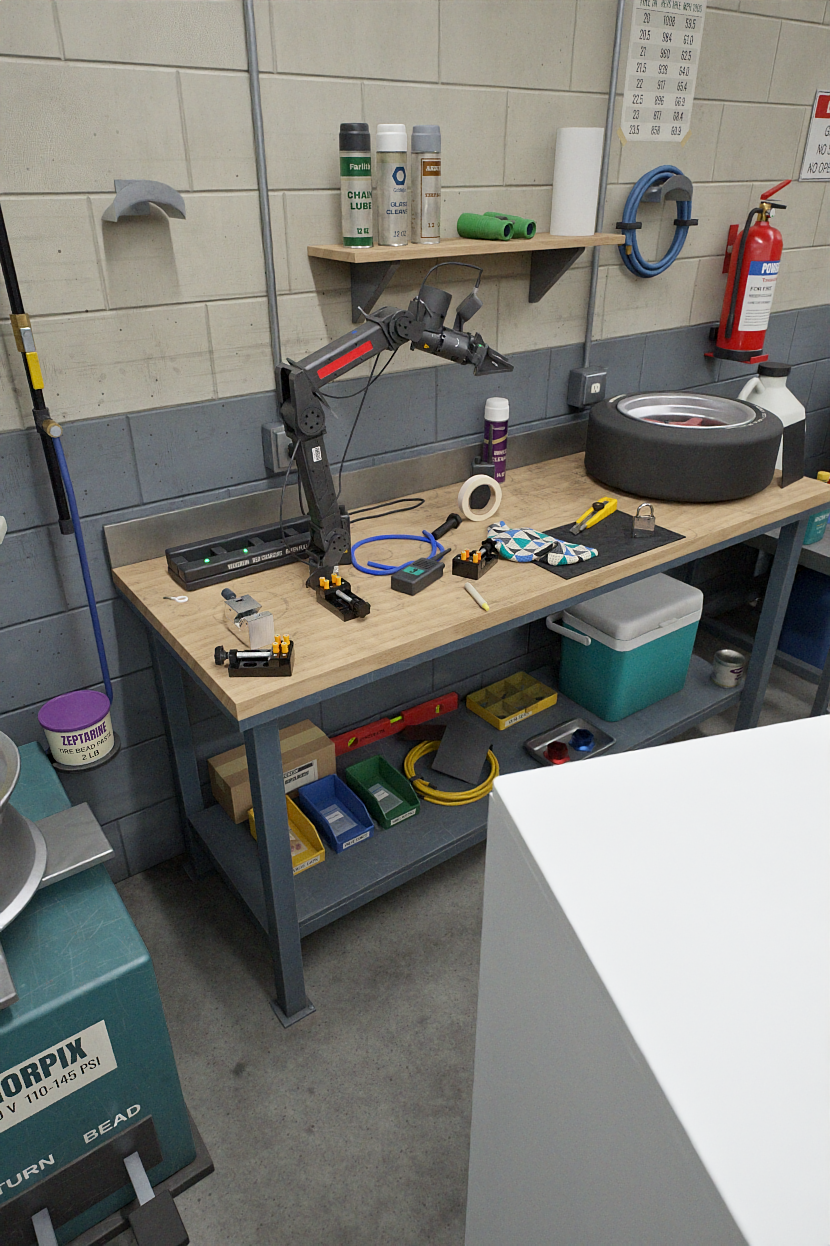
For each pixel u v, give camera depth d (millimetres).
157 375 1728
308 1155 1594
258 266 1761
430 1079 1725
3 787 1203
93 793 2045
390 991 1909
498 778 805
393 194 1736
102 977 1247
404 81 1786
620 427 2136
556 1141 761
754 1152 500
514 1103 880
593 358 2455
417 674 2557
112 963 1268
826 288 3005
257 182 1691
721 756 835
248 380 1850
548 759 2286
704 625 3081
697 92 2279
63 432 1664
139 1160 1414
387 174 1718
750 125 2449
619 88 2121
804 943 634
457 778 2233
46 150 1460
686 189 2271
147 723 2055
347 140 1645
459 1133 1629
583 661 2459
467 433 2285
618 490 2241
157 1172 1500
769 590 2434
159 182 1499
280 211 1741
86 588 1663
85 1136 1353
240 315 1780
